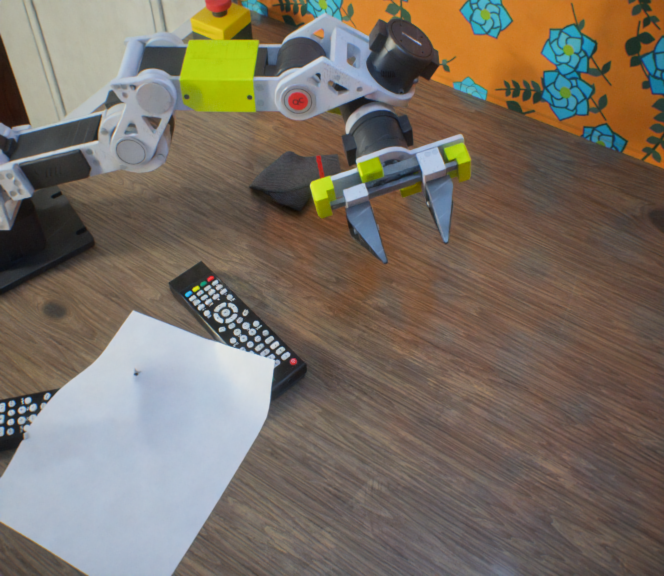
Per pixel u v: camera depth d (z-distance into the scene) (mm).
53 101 2081
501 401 921
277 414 923
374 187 868
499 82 1218
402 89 874
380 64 863
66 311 1030
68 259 1084
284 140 1214
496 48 1186
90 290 1050
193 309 995
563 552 811
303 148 1201
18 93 2337
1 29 1983
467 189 1133
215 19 1320
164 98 878
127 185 1169
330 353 972
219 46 904
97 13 1845
